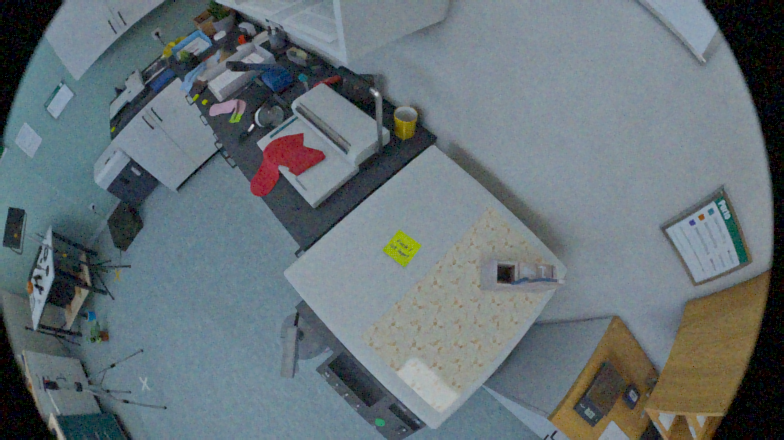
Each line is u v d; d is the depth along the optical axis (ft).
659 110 0.952
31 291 2.640
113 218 5.625
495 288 2.110
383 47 2.653
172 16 3.950
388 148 3.100
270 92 3.491
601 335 2.437
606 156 1.557
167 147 5.107
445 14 1.735
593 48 1.094
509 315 2.164
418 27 1.685
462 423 4.474
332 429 4.472
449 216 2.490
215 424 4.340
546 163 2.142
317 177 2.864
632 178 1.447
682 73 0.639
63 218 4.247
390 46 2.563
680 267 1.321
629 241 1.778
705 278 1.048
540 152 2.118
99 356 4.543
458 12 1.670
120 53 3.447
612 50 0.990
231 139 3.271
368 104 3.265
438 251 2.378
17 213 1.643
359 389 2.185
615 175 1.579
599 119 1.420
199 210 6.165
